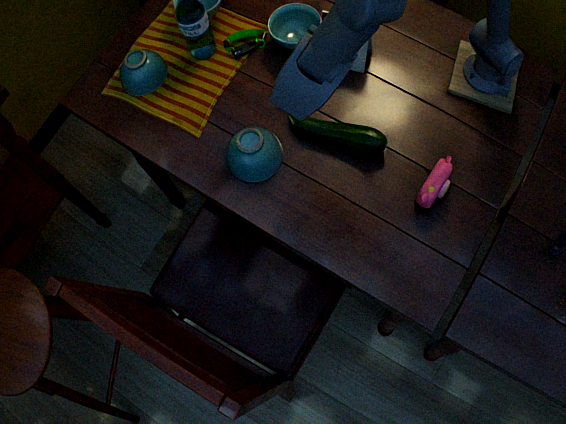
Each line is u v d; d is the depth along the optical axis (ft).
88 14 6.008
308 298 4.154
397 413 5.186
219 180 3.464
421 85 3.580
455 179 3.333
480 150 3.385
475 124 3.450
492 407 5.094
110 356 5.620
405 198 3.319
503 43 3.028
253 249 4.322
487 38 3.072
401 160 3.406
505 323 3.003
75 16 5.816
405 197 3.321
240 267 4.281
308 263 4.247
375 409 5.222
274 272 4.245
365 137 3.291
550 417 4.959
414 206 3.297
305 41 2.424
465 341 2.993
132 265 5.955
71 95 3.819
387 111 3.531
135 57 3.609
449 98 3.530
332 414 5.244
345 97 3.592
